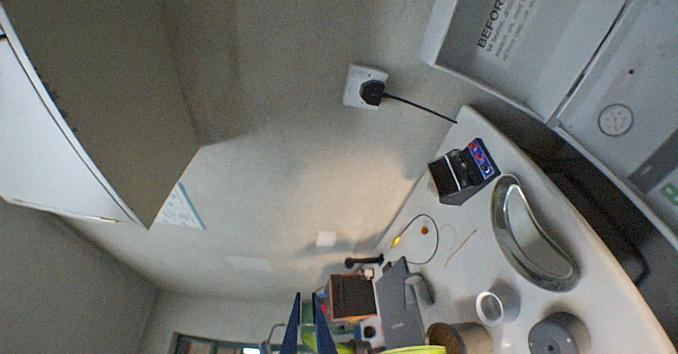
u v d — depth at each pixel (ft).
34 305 1.412
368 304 2.749
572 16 0.660
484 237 1.118
